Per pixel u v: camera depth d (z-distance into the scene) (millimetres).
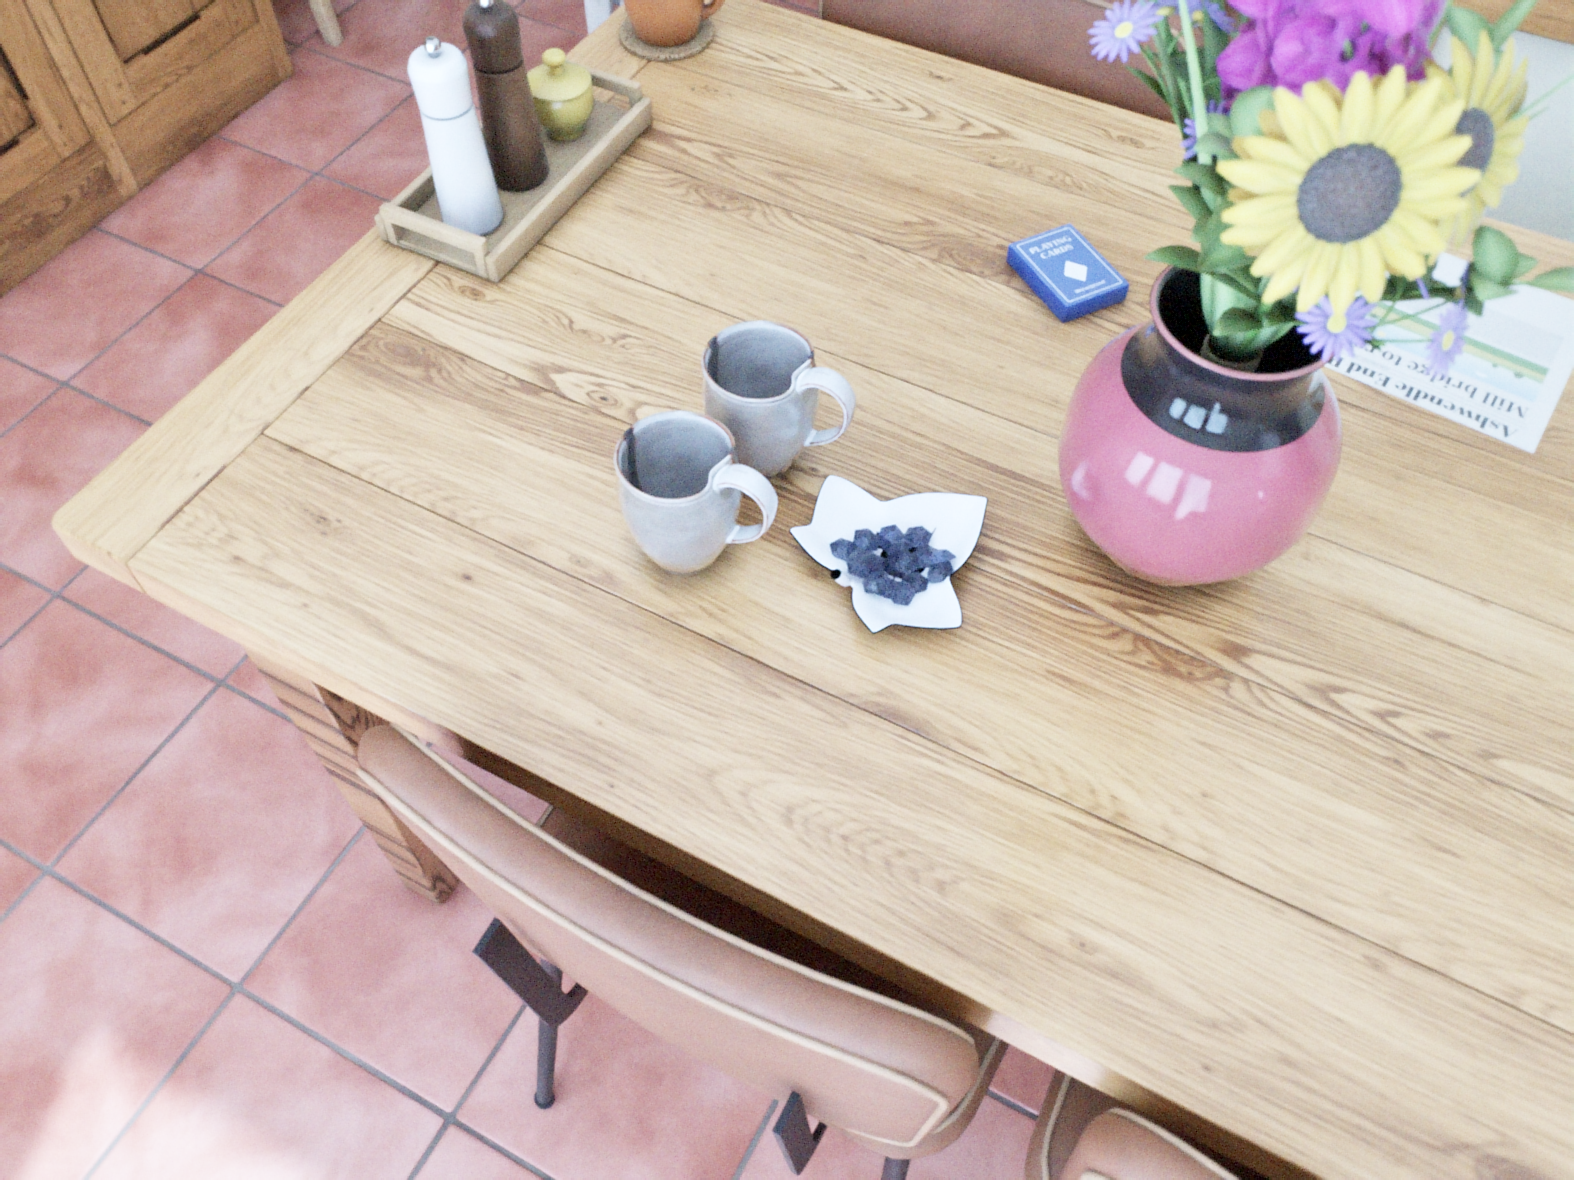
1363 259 562
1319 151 541
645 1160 1444
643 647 934
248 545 988
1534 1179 727
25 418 2100
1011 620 948
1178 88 725
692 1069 1501
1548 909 819
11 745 1749
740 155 1270
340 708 1220
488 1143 1456
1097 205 1226
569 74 1230
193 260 2325
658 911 749
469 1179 1432
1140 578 960
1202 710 904
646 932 740
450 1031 1527
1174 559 873
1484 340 1119
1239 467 823
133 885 1633
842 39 1388
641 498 884
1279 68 634
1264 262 568
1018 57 1386
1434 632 942
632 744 888
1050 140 1284
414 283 1162
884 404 1075
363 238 1197
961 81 1343
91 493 1018
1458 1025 777
